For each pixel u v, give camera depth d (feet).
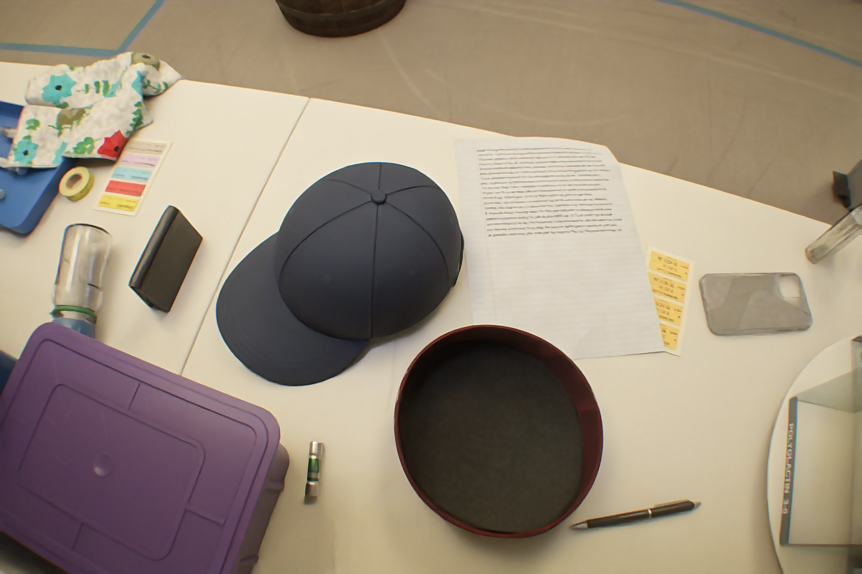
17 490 1.219
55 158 2.146
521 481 1.616
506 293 1.896
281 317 1.767
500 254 1.961
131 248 1.981
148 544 1.183
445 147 2.169
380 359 1.800
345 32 6.585
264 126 2.228
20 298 1.889
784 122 6.173
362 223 1.557
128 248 1.981
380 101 6.180
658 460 1.649
